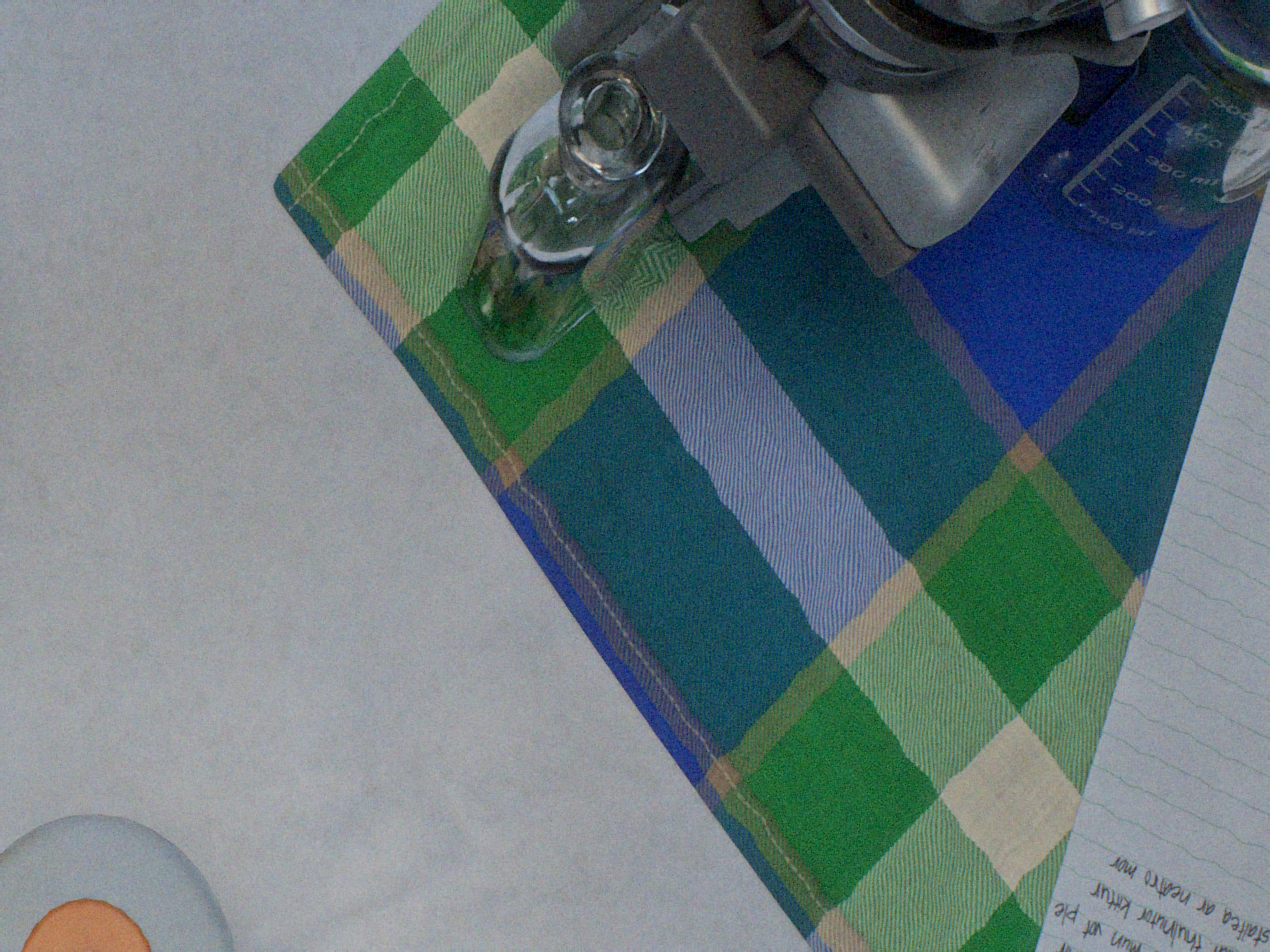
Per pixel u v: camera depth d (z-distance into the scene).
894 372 1.039
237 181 1.048
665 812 1.025
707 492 1.035
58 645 1.032
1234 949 1.018
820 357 1.040
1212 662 1.028
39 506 1.037
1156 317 1.040
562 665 1.030
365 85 1.050
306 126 1.049
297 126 1.049
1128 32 0.704
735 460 1.036
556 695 1.029
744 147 0.815
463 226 1.045
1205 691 1.027
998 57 0.812
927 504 1.034
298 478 1.037
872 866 1.022
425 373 1.040
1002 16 0.718
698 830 1.025
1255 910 1.019
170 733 1.029
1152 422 1.037
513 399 1.039
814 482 1.035
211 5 1.054
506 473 1.036
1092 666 1.028
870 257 0.847
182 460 1.038
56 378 1.041
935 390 1.038
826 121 0.824
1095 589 1.031
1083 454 1.036
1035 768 1.025
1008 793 1.024
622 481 1.035
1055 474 1.035
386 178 1.047
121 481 1.037
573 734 1.028
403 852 1.024
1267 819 1.022
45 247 1.046
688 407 1.038
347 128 1.048
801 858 1.023
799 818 1.024
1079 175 1.002
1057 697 1.027
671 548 1.033
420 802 1.026
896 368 1.039
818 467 1.036
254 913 1.023
